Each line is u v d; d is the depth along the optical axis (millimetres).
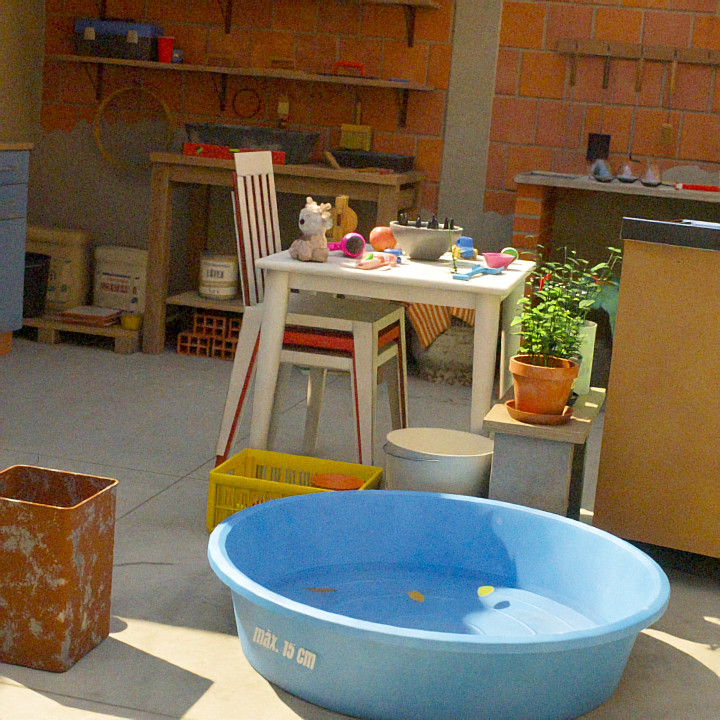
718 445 3581
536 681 2719
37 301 6264
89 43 6322
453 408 5579
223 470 3838
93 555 2912
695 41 5908
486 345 3853
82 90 6605
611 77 6017
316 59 6314
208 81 6454
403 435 3827
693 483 3621
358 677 2716
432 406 5582
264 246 4294
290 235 6463
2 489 2997
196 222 6474
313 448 4667
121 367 5823
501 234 6226
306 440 4667
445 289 3873
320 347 4177
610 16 5979
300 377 5925
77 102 6621
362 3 6166
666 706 2934
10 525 2814
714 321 3546
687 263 3557
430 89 6132
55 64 6622
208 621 3186
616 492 3713
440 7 6121
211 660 2975
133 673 2877
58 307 6468
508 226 6214
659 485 3661
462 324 5943
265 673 2891
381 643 2670
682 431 3617
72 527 2797
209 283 6188
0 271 5674
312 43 6307
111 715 2681
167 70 6490
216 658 2987
